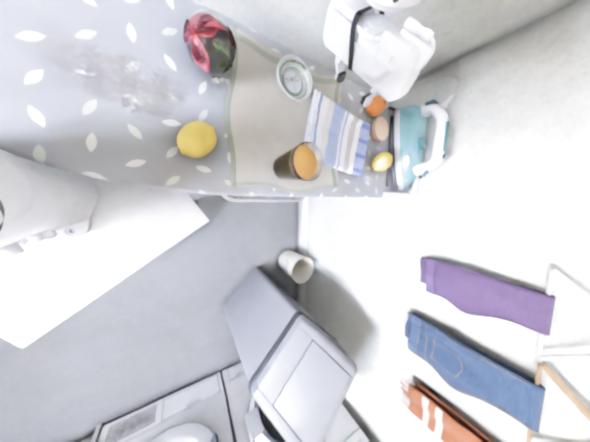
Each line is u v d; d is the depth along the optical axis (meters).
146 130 0.290
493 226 0.564
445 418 0.619
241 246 1.286
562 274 0.436
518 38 0.516
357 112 0.542
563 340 0.461
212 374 1.241
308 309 1.436
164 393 1.099
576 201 0.443
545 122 0.480
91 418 0.934
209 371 1.229
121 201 0.374
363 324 0.987
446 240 0.666
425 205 0.723
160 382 1.084
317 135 0.447
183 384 1.150
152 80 0.289
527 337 0.510
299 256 1.297
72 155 0.250
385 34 0.261
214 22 0.259
